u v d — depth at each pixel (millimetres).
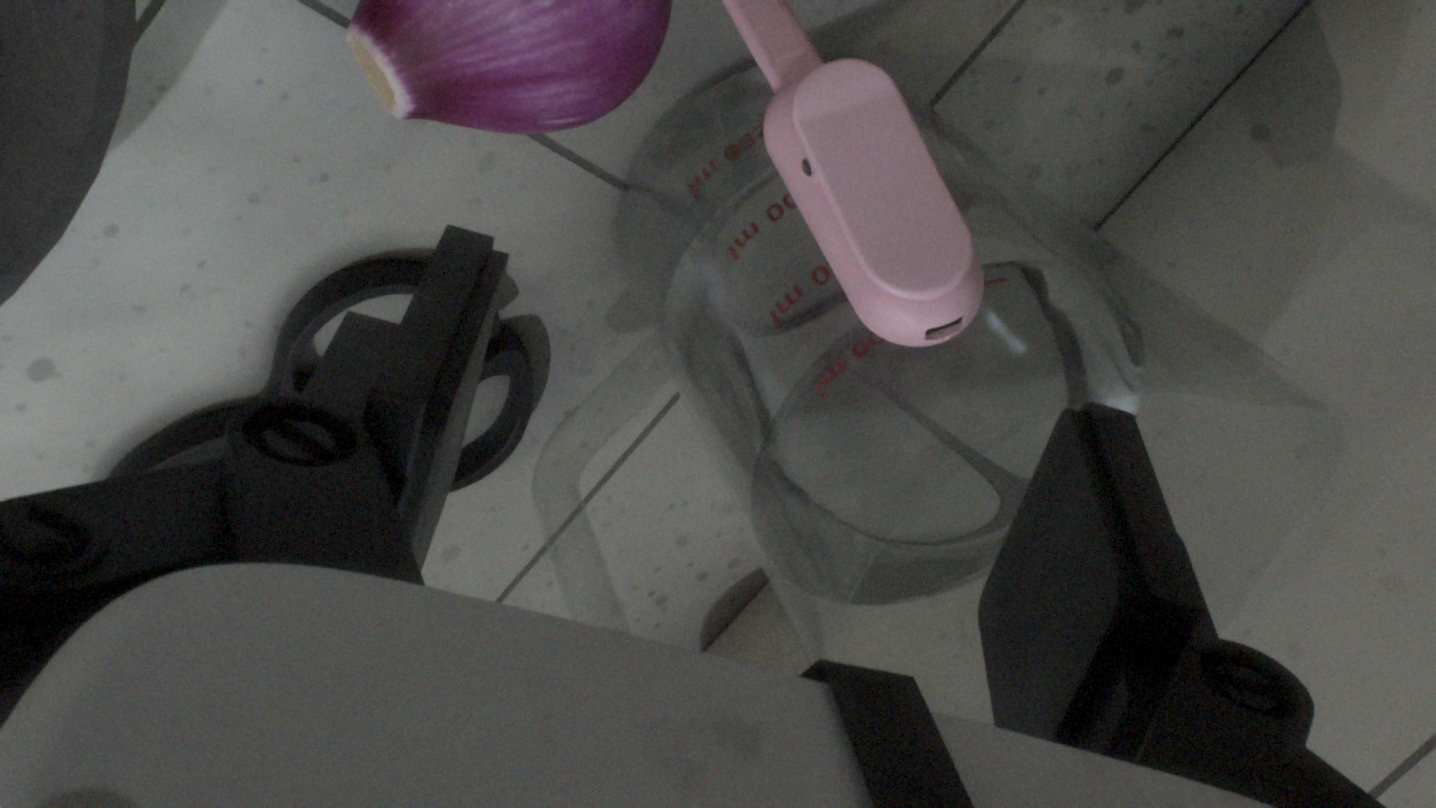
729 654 599
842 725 115
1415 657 427
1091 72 513
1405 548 440
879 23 473
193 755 96
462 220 462
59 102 348
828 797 106
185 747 96
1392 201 479
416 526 153
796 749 111
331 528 131
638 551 567
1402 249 472
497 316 471
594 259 487
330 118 429
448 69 375
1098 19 501
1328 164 499
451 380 153
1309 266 491
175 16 398
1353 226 485
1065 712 161
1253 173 516
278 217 441
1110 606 157
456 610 116
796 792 106
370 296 451
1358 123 497
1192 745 139
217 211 433
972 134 510
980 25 486
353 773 97
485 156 452
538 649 114
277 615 109
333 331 469
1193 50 522
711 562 584
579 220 476
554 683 110
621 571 570
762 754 109
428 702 105
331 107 427
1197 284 516
